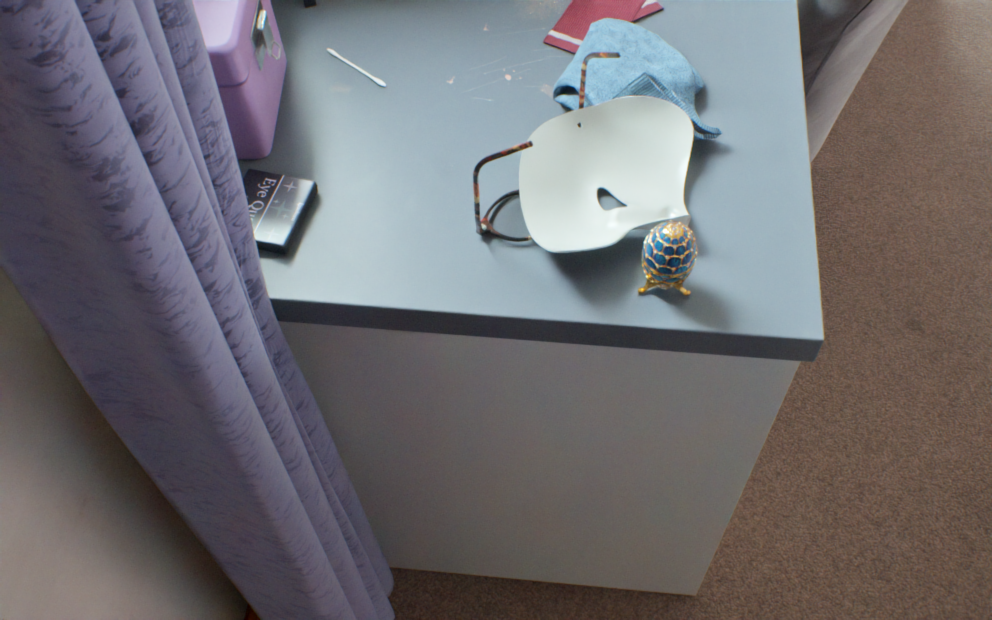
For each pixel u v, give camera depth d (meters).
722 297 0.769
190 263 0.597
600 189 0.831
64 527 0.810
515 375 0.900
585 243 0.775
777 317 0.758
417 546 1.319
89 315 0.628
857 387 1.555
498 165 0.848
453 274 0.786
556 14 0.952
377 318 0.784
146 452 0.784
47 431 0.773
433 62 0.919
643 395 0.907
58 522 0.800
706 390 0.887
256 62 0.812
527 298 0.772
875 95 1.903
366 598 1.150
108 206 0.506
